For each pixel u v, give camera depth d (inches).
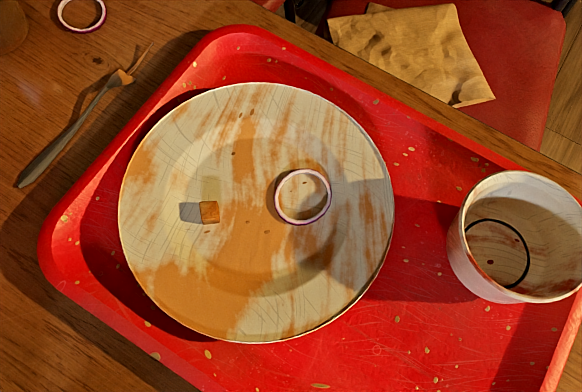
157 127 16.38
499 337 14.99
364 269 14.85
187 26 19.15
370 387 14.32
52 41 18.65
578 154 51.03
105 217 15.96
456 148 16.84
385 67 30.33
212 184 16.19
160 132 16.34
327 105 16.95
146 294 15.08
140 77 18.19
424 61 30.81
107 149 16.20
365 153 16.34
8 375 14.20
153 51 18.65
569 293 12.89
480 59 31.56
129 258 14.68
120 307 14.46
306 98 17.04
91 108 17.27
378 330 14.94
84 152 16.95
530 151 17.61
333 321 14.99
